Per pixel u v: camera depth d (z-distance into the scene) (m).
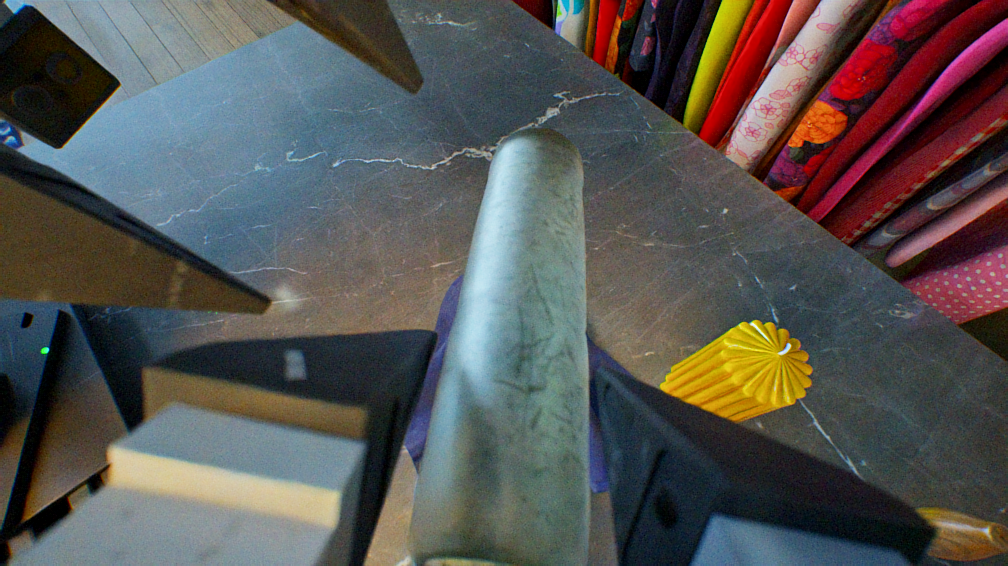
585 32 0.776
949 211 0.538
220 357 0.055
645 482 0.071
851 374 0.417
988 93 0.463
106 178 0.510
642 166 0.525
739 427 0.077
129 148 0.530
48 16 1.982
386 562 0.348
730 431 0.073
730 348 0.311
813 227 0.490
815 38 0.480
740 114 0.605
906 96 0.448
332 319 0.437
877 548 0.052
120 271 0.090
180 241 0.474
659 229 0.487
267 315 0.438
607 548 0.353
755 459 0.060
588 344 0.417
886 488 0.375
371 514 0.064
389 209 0.495
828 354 0.426
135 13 1.997
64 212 0.084
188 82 0.580
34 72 0.179
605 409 0.100
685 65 0.636
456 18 0.643
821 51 0.494
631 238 0.481
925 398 0.408
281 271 0.460
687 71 0.619
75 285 0.087
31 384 0.351
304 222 0.486
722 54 0.578
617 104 0.570
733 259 0.471
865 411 0.403
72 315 0.387
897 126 0.483
